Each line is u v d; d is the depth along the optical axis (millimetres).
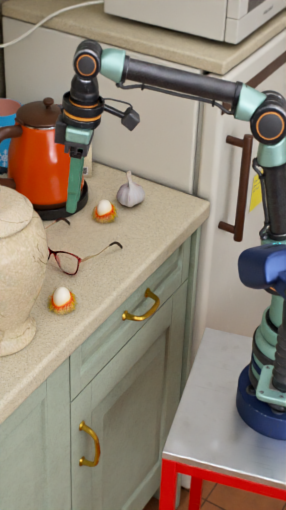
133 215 1896
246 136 1884
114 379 1864
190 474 1601
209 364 1787
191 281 2065
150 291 1872
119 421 1957
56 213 1865
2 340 1513
